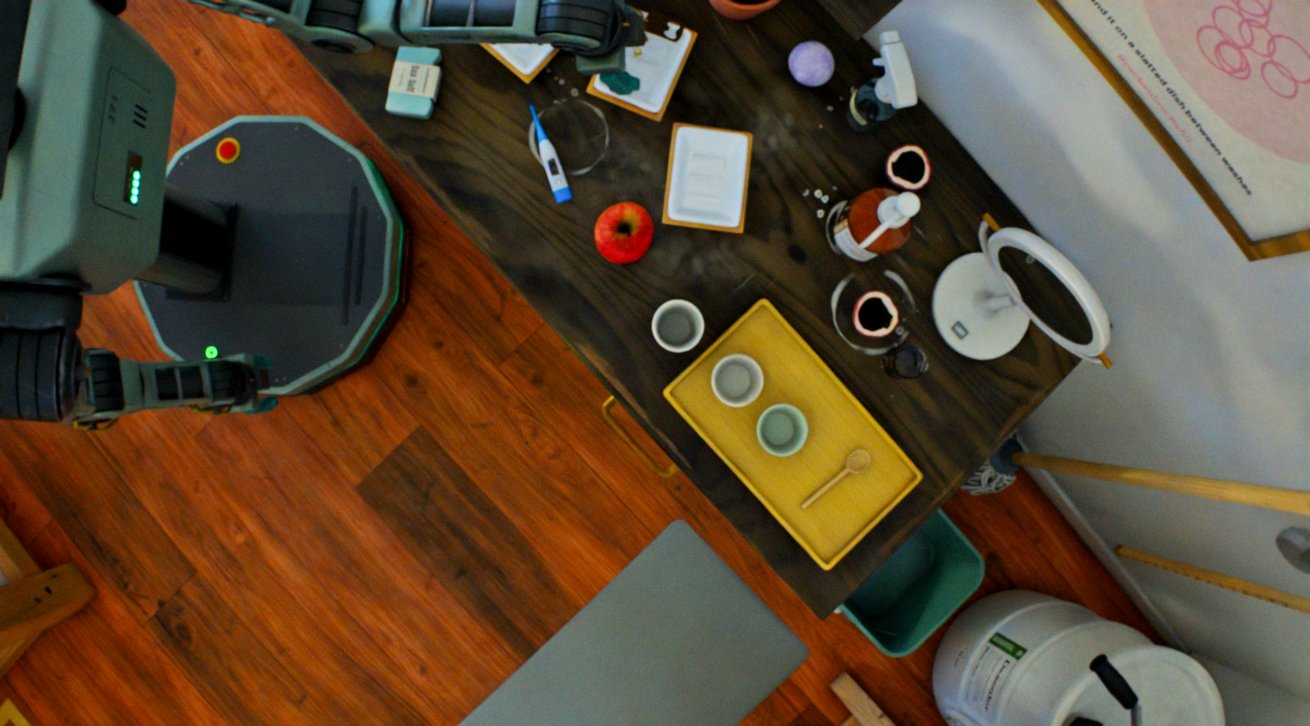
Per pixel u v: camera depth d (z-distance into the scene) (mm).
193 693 2265
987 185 1450
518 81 1420
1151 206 1144
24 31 788
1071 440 1985
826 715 2336
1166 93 947
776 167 1435
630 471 2320
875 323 1409
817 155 1438
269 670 2275
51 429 2254
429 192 1413
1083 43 992
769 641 2325
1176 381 1409
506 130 1418
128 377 1373
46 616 2003
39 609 1973
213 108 2283
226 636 2271
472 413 2305
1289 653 1724
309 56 1406
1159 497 1786
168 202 1691
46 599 2026
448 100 1415
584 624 2306
